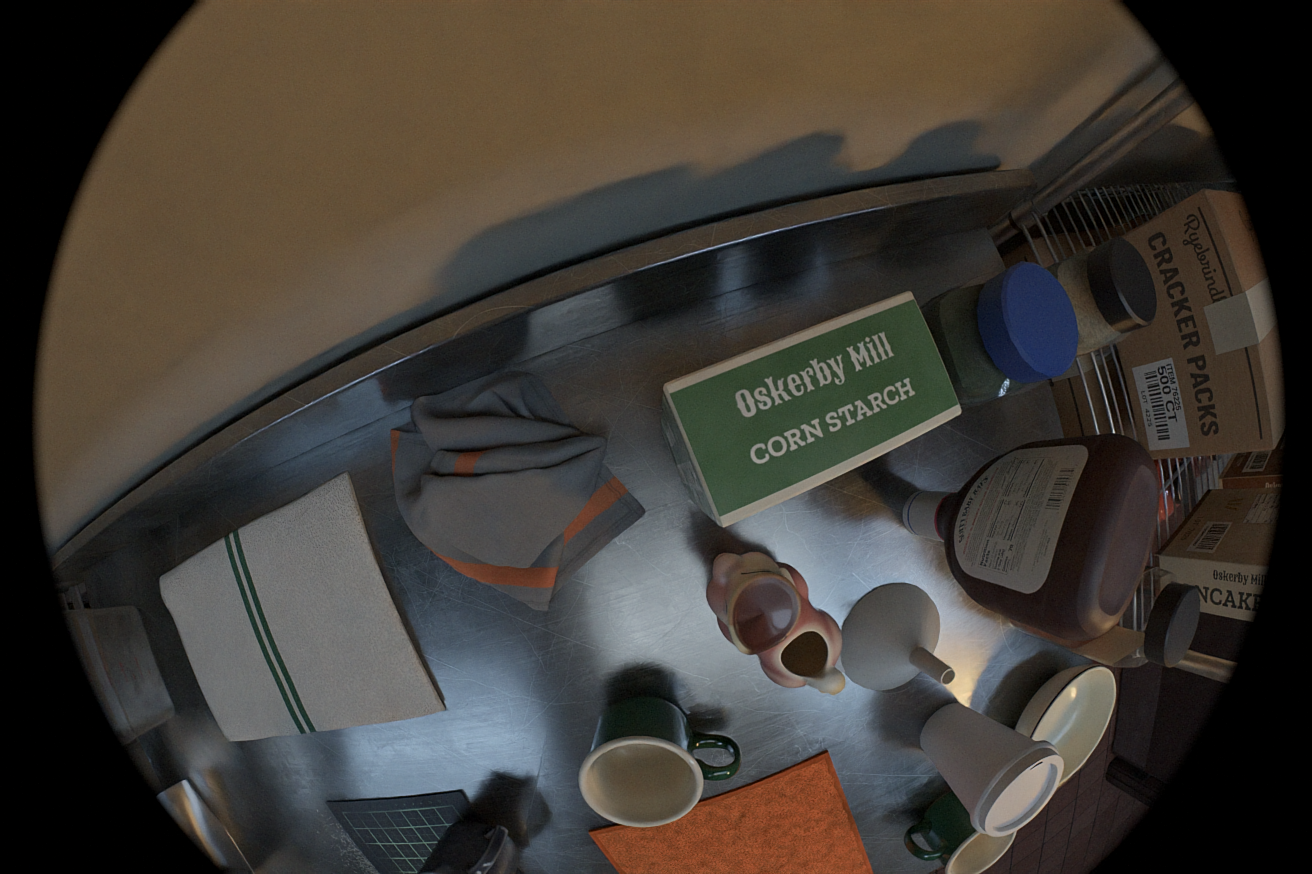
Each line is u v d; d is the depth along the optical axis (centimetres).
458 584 38.1
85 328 11.9
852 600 38.0
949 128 27.5
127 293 12.9
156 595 37.0
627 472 39.1
